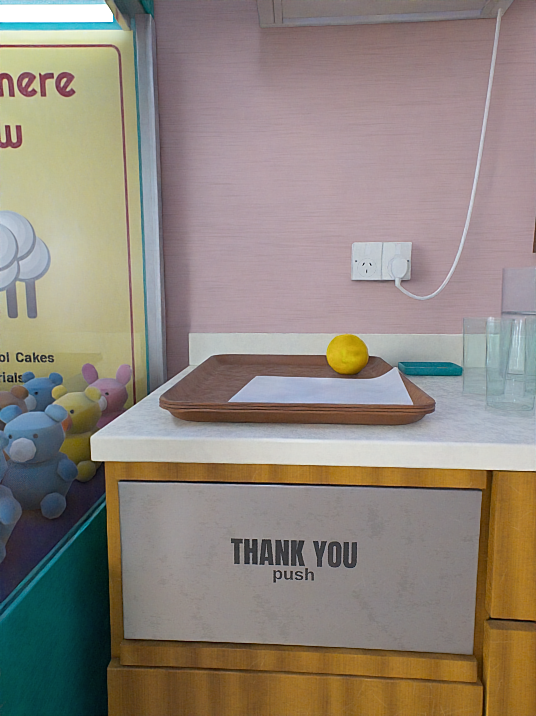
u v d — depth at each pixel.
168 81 0.994
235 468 0.550
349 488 0.547
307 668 0.578
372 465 0.529
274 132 0.996
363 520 0.552
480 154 0.946
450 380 0.878
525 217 0.991
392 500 0.546
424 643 0.570
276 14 0.924
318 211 1.012
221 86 0.990
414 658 0.569
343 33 0.964
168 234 1.035
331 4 0.904
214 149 1.007
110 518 0.586
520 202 0.988
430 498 0.543
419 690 0.572
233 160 1.007
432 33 0.955
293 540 0.560
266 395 0.694
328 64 0.973
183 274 1.045
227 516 0.560
